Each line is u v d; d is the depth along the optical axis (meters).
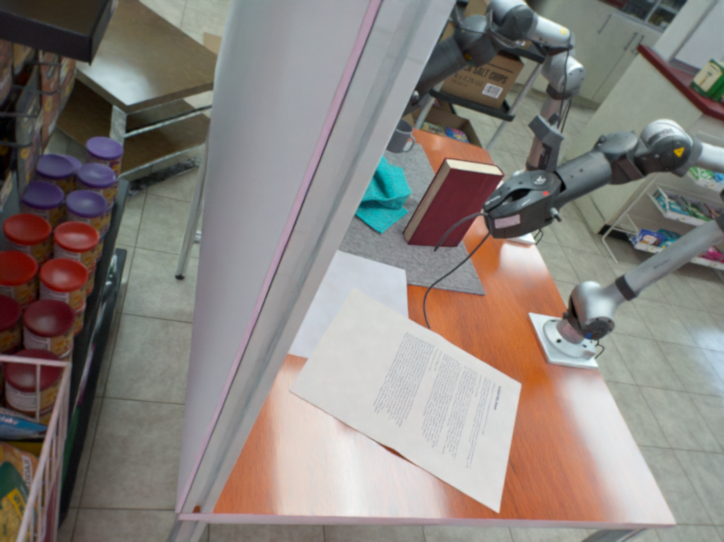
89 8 0.602
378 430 0.937
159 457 1.582
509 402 1.099
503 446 1.017
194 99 2.903
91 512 1.425
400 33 0.334
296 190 0.399
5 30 0.552
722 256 3.510
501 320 1.270
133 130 2.013
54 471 0.935
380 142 0.375
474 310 1.258
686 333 3.148
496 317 1.271
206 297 0.818
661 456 2.371
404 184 1.498
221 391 0.555
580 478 1.034
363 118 0.371
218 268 0.744
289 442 0.862
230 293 0.608
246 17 0.962
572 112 5.089
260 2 0.803
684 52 3.310
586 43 4.588
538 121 0.888
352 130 0.366
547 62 1.207
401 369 1.050
